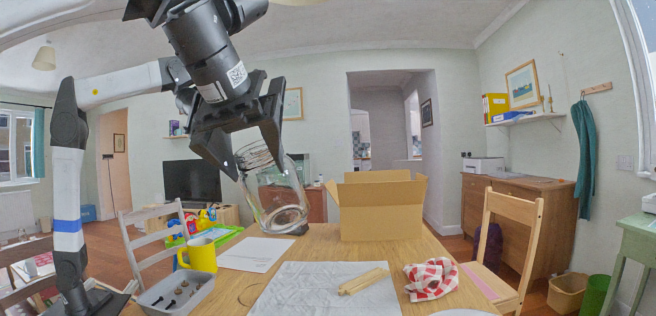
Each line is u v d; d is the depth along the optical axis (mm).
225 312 444
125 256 2172
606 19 710
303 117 2923
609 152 890
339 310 458
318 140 2926
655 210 426
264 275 630
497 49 2143
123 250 2331
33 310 768
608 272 785
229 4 218
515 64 1874
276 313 451
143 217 955
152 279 1778
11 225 1731
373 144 4958
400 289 521
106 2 130
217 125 241
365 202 857
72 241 291
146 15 190
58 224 278
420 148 6806
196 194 2941
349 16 2165
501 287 831
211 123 242
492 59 2288
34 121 2347
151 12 190
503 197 970
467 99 2684
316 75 2911
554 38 1261
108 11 144
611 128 861
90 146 3498
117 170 4015
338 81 2879
